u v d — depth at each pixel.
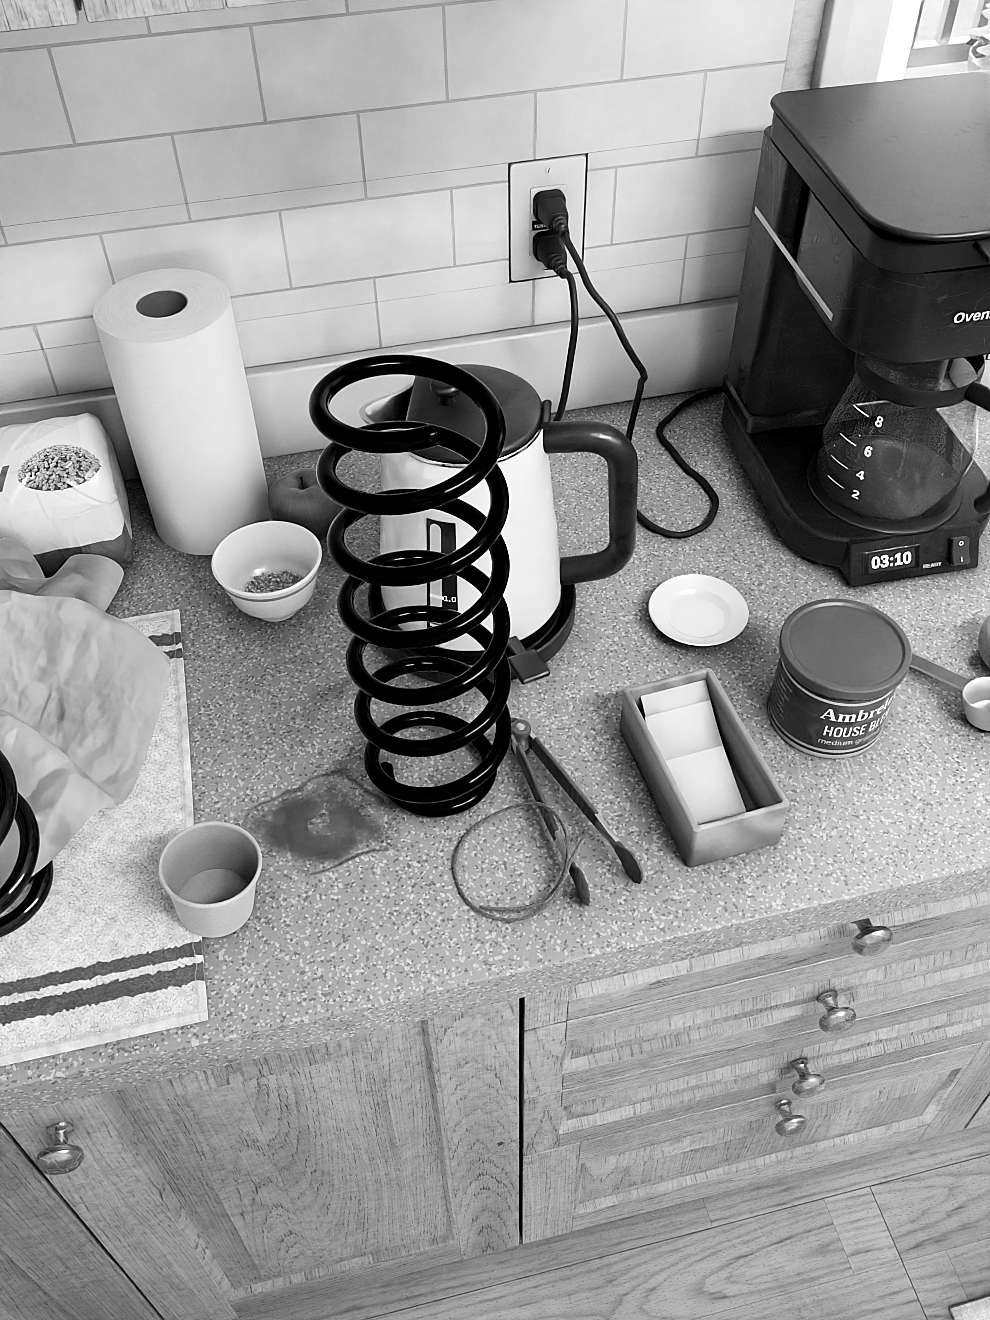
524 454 0.888
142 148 0.978
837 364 1.118
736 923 0.856
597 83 1.027
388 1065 0.991
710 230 1.156
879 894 0.876
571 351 1.081
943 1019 1.216
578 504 1.160
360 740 0.971
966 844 0.896
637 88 1.038
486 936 0.851
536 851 0.898
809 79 1.073
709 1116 1.252
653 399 1.271
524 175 1.070
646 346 1.222
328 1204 1.183
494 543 0.788
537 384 1.225
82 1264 1.143
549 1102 1.122
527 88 1.016
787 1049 1.166
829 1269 1.538
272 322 1.118
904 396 0.983
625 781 0.940
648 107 1.053
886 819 0.912
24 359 1.087
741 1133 1.324
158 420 1.007
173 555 1.121
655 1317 1.504
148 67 0.935
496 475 0.748
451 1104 1.072
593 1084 1.116
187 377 0.981
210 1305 1.317
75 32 0.905
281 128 0.992
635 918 0.859
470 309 1.158
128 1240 1.127
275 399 1.165
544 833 0.908
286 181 1.025
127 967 0.835
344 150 1.018
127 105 0.951
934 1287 1.523
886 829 0.906
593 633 1.046
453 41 0.974
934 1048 1.262
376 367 0.721
